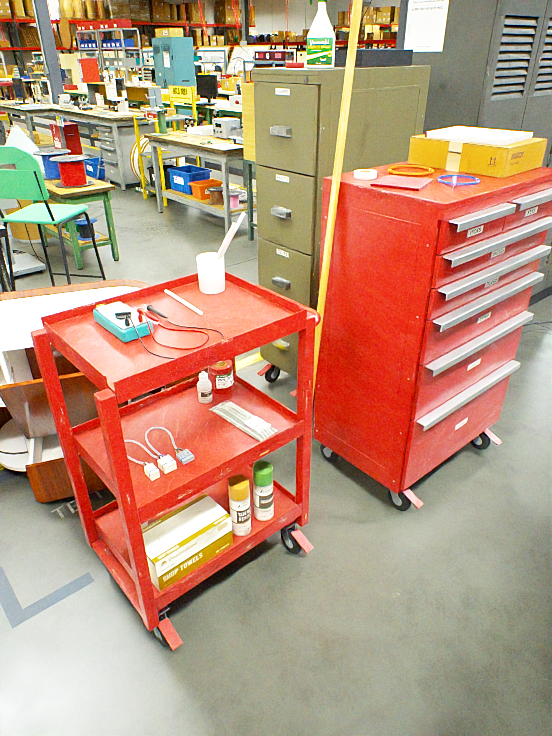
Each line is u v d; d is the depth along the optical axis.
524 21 2.345
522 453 2.351
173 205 6.183
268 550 1.905
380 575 1.811
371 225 1.624
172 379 1.200
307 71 1.926
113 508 1.786
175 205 6.182
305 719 1.423
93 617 1.684
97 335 1.339
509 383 2.843
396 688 1.490
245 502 1.613
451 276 1.572
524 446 2.392
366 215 1.626
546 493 2.138
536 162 1.789
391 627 1.647
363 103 2.090
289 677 1.518
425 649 1.586
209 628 1.649
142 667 1.546
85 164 7.606
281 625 1.656
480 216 1.484
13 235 5.031
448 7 2.346
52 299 2.246
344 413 2.034
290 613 1.691
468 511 2.058
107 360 1.230
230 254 4.679
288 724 1.412
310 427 1.629
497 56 2.303
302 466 1.689
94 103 7.882
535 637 1.616
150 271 4.332
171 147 5.256
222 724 1.414
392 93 2.173
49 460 1.995
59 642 1.614
